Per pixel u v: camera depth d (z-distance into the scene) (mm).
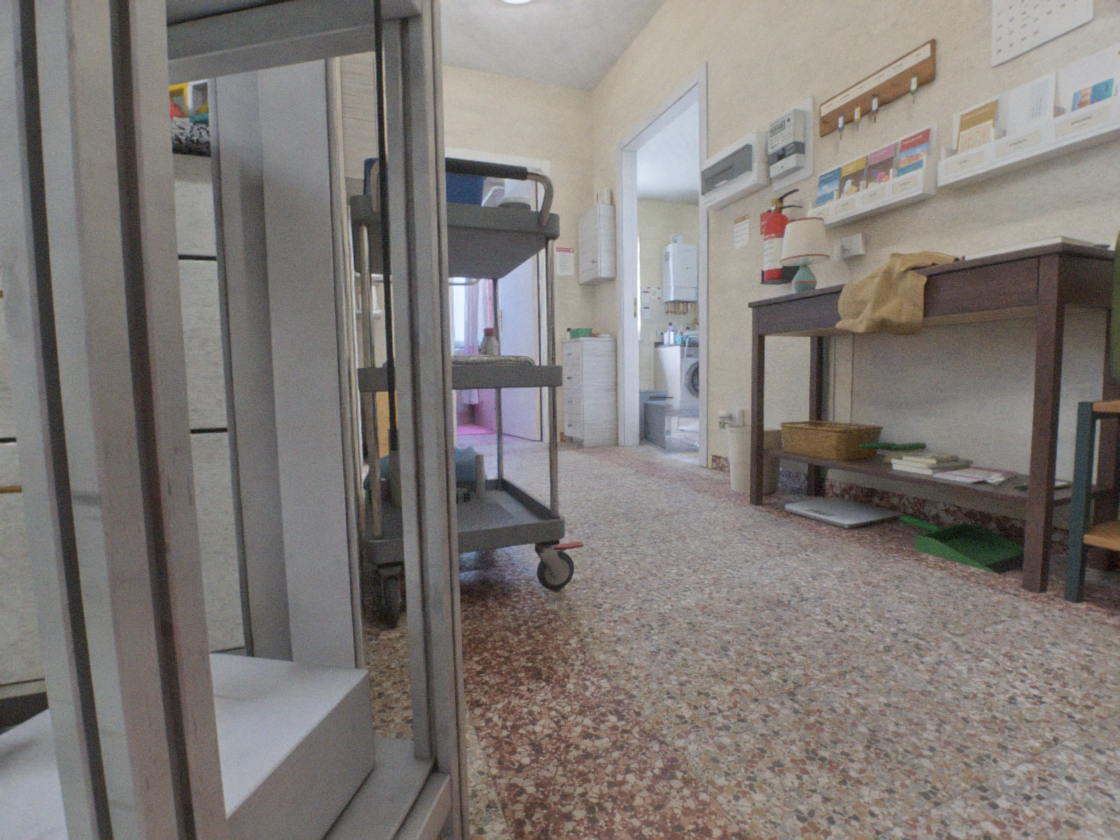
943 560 1400
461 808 529
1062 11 1322
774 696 832
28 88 176
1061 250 1094
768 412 2436
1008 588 1206
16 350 182
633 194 3698
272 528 644
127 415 190
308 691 452
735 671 904
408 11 438
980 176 1504
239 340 617
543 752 716
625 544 1604
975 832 565
